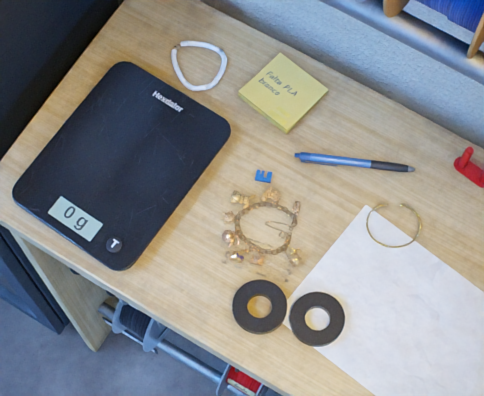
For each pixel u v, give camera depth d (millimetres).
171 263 1010
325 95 1087
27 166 1053
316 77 1096
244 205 1030
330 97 1086
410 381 961
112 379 1802
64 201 1017
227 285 1001
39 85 1175
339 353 972
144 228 1006
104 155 1038
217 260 1011
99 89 1069
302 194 1040
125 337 1833
